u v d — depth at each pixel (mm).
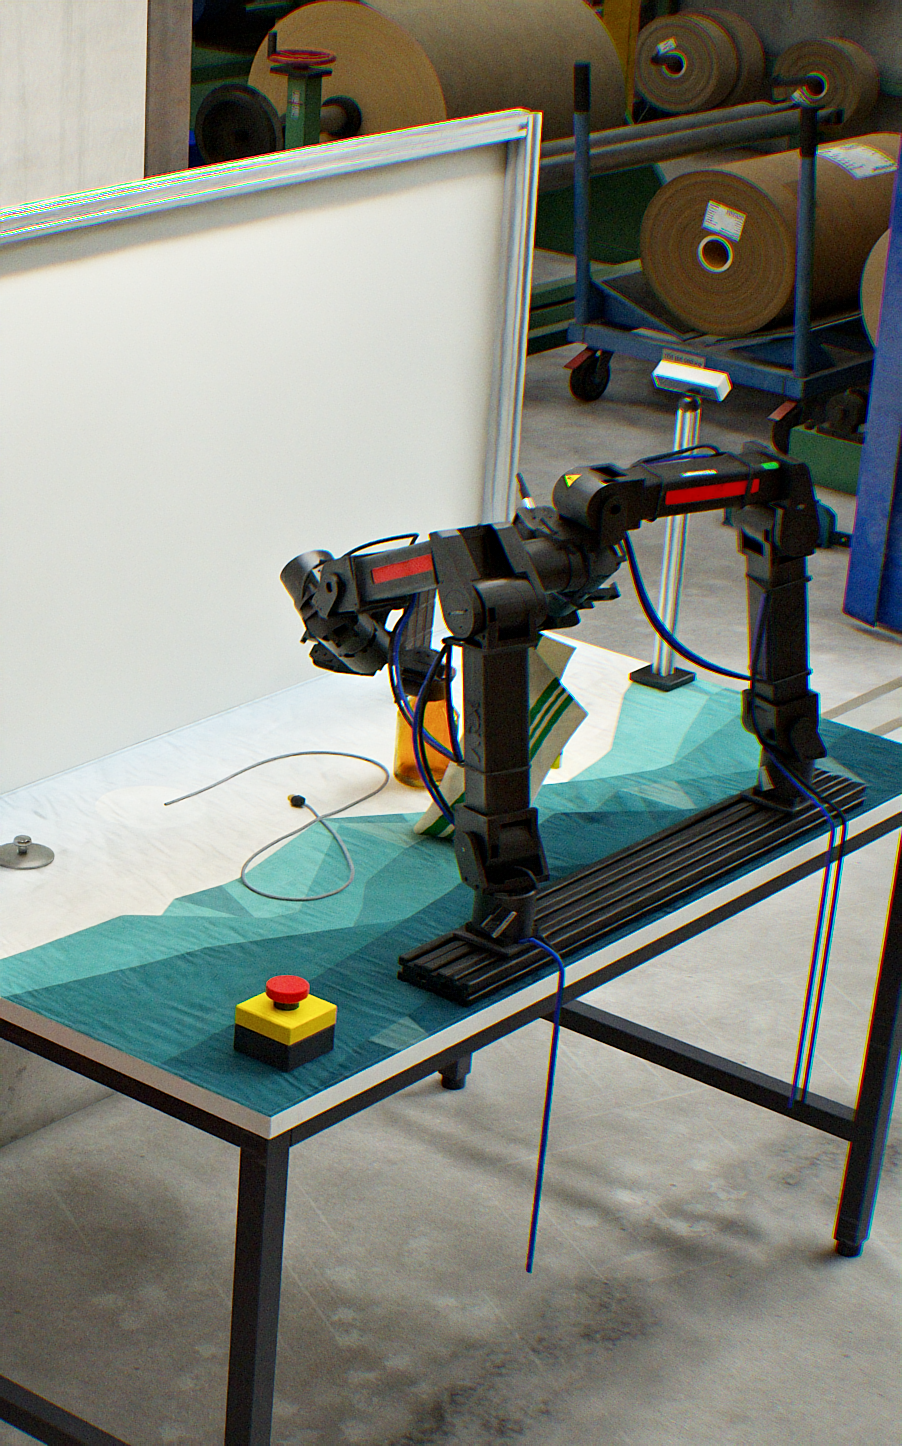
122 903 3308
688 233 7270
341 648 3331
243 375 3594
